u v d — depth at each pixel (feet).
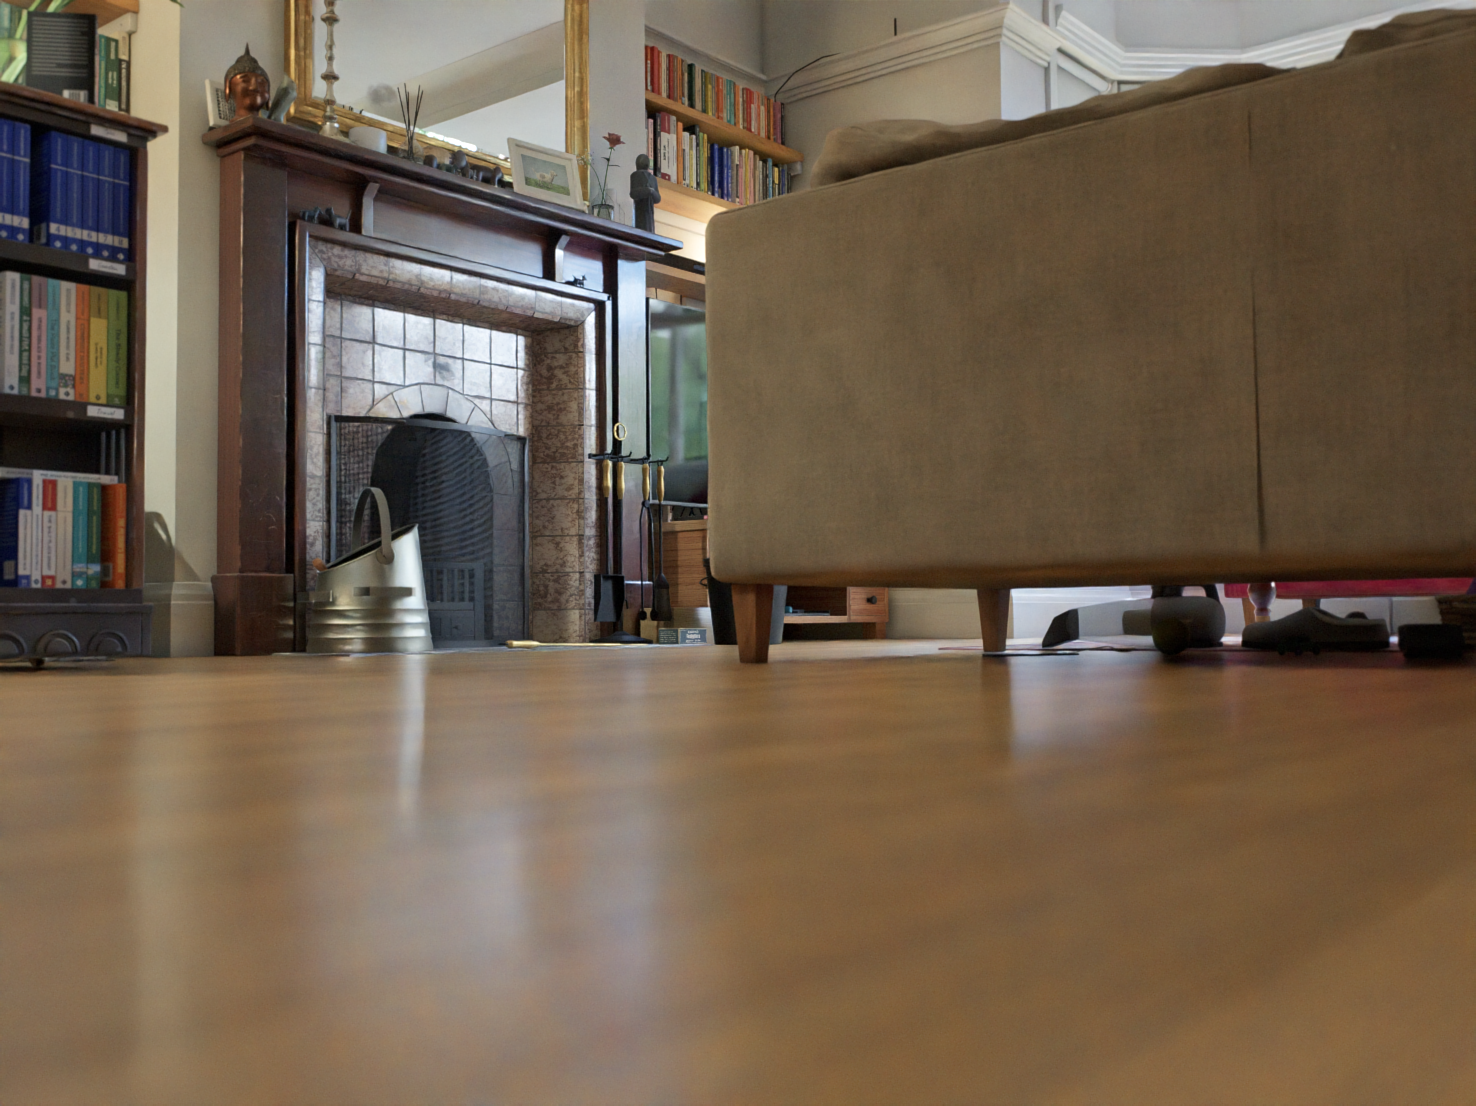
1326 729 2.902
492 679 5.906
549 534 13.859
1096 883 1.251
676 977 0.935
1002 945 1.016
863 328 7.194
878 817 1.680
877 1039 0.792
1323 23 18.423
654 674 6.290
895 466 7.046
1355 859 1.358
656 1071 0.740
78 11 11.371
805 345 7.428
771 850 1.447
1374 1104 0.678
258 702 4.321
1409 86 5.612
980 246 6.796
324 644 10.891
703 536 14.556
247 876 1.326
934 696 4.278
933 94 17.056
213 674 6.870
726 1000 0.877
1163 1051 0.764
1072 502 6.459
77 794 1.989
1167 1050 0.766
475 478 12.878
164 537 10.920
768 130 17.812
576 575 13.797
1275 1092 0.697
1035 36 16.874
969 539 6.784
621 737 2.875
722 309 7.795
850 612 16.409
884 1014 0.842
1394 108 5.640
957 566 6.847
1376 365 5.656
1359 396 5.694
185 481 10.910
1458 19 5.769
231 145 11.054
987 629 9.838
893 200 7.118
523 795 1.924
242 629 10.813
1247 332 5.982
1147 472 6.238
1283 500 5.871
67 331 7.885
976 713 3.498
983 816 1.680
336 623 10.883
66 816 1.760
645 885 1.262
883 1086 0.712
